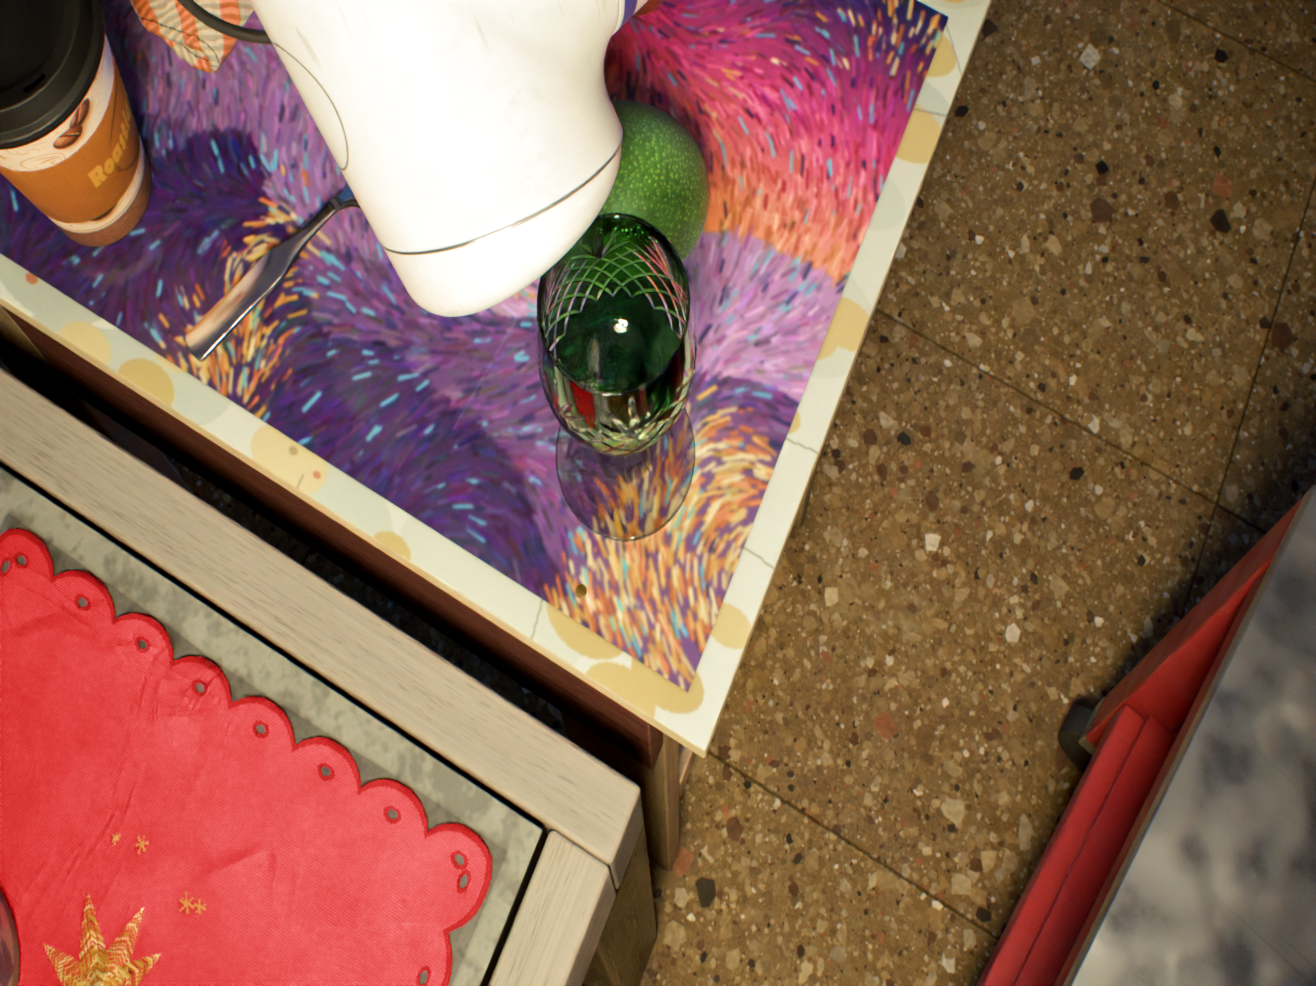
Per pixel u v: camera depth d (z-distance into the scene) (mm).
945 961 1301
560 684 813
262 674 764
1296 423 1424
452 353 709
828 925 1311
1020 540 1399
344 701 759
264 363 710
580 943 726
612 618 673
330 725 756
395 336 712
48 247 729
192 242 728
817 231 721
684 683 664
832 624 1382
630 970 1128
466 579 681
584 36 520
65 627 771
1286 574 836
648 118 667
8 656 768
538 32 502
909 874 1321
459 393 703
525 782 746
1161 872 795
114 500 791
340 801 744
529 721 754
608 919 816
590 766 747
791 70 745
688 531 683
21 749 755
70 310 721
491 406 701
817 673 1370
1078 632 1375
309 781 747
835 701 1363
